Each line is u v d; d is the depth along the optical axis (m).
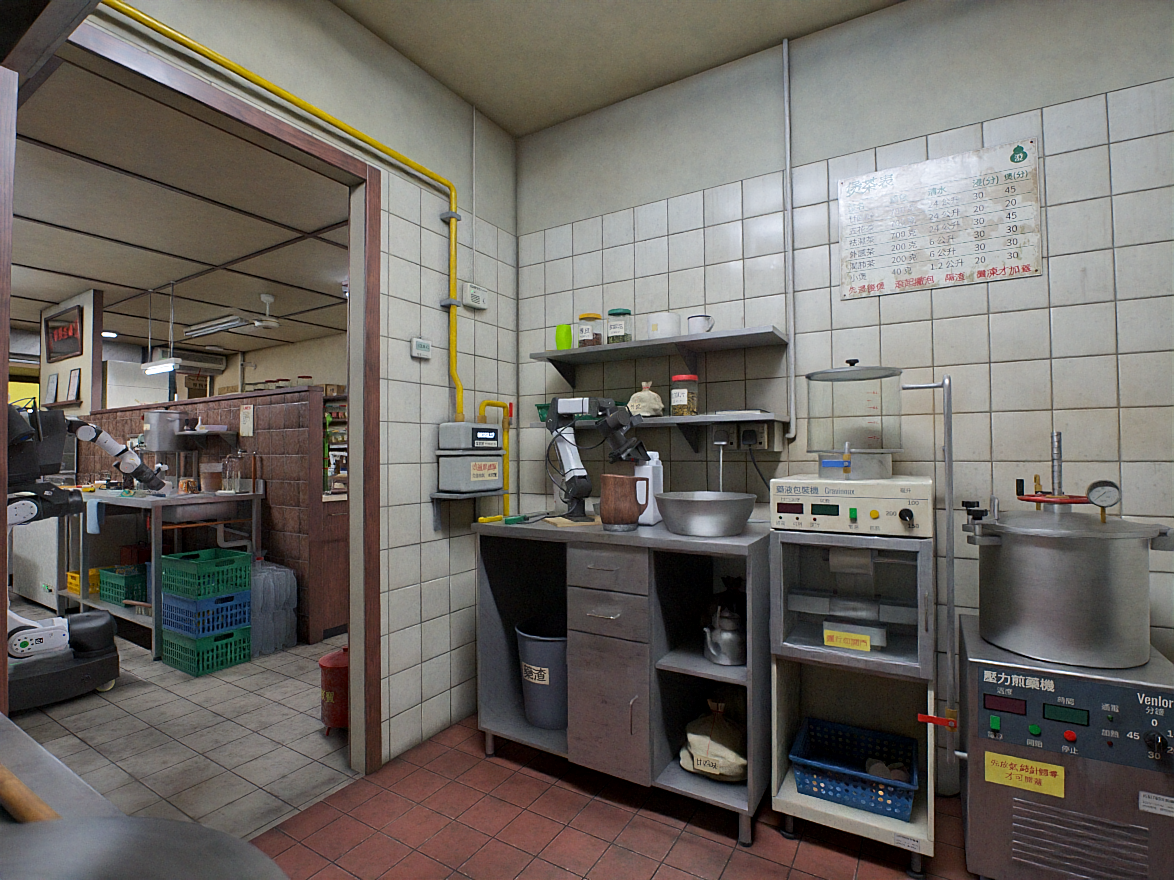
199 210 3.425
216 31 1.537
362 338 1.951
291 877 1.443
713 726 1.710
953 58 1.780
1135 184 1.550
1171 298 1.511
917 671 1.401
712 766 1.643
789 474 2.032
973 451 1.746
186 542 4.024
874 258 1.891
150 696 2.536
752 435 1.914
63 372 5.346
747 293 2.117
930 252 1.806
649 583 1.691
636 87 2.311
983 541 1.395
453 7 1.878
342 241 3.972
